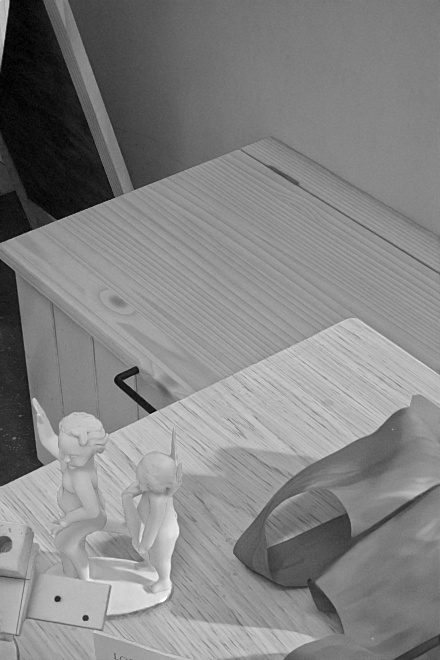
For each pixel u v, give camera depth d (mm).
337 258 1850
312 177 2012
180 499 1074
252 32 2056
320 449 1116
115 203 1965
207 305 1772
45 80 2159
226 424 1141
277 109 2078
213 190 1989
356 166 1979
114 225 1921
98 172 2215
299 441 1124
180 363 1680
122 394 1802
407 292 1787
